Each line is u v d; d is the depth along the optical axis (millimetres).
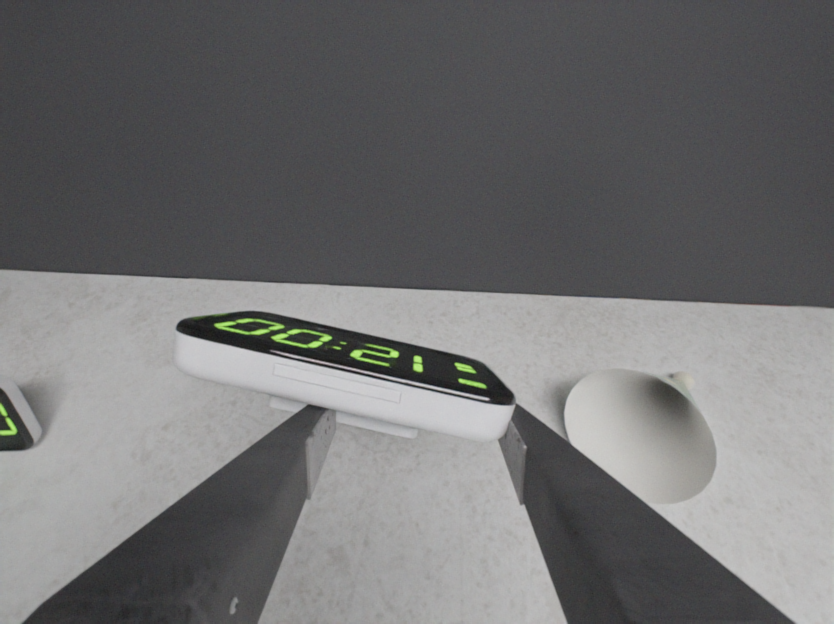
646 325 521
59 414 410
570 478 106
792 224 465
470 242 498
